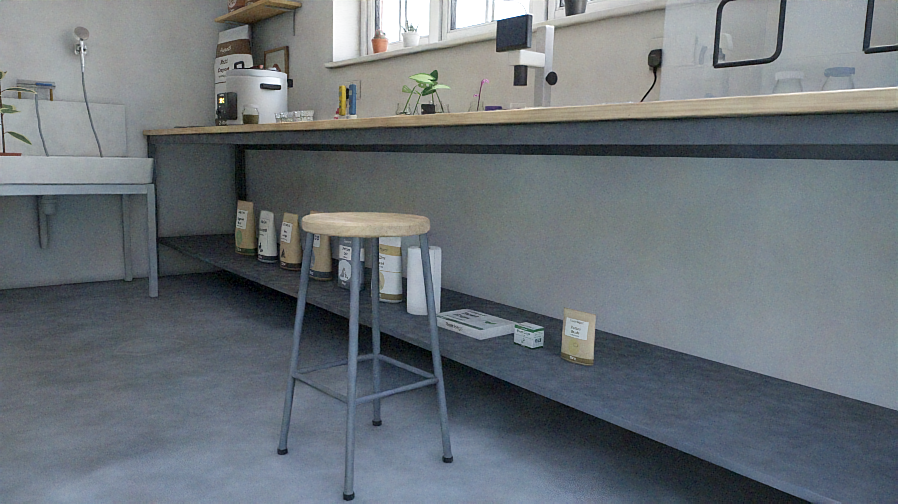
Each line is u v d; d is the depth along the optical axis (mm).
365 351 2756
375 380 1965
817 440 1350
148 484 1625
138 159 3531
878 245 1583
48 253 3905
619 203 2152
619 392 1599
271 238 3327
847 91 1028
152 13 4079
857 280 1623
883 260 1577
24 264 3840
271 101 3346
